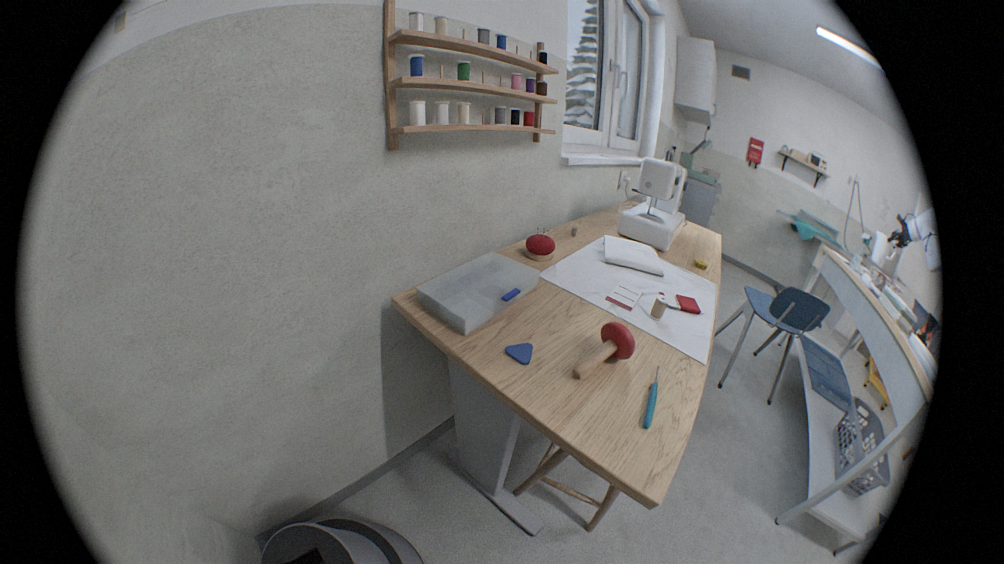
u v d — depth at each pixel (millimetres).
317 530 393
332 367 538
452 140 505
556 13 474
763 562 314
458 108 438
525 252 674
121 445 162
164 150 162
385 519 719
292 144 307
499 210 701
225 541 344
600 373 367
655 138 1474
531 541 670
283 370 450
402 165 459
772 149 1543
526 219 802
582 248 720
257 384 413
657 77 1219
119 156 104
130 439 184
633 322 459
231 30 140
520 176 697
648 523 654
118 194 124
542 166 743
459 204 599
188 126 175
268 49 199
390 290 571
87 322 112
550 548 643
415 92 398
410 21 281
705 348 391
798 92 921
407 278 590
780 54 749
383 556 487
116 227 137
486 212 671
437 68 396
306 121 304
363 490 800
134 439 193
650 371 363
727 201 2272
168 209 202
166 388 258
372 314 563
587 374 349
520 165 677
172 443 272
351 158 387
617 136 1247
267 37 186
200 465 330
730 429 893
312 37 231
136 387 204
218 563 251
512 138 612
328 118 325
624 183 1245
